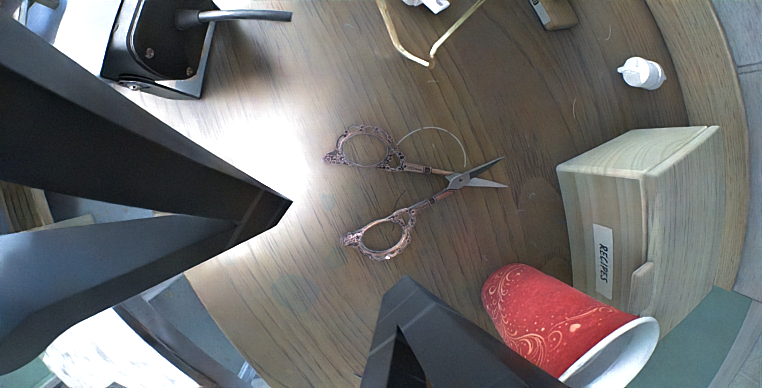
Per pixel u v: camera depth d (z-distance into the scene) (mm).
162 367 217
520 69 158
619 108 160
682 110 158
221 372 261
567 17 136
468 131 163
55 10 939
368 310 178
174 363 220
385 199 168
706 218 83
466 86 160
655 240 87
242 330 181
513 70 158
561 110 161
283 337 182
